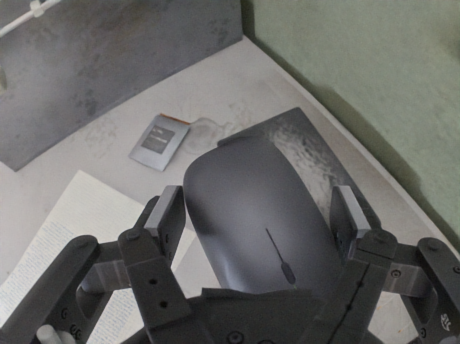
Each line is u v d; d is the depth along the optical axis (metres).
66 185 0.448
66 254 0.096
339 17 0.359
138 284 0.079
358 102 0.429
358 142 0.445
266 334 0.071
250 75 0.516
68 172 0.458
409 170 0.407
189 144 0.463
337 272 0.128
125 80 0.476
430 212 0.408
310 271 0.125
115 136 0.481
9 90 0.358
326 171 0.387
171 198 0.133
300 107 0.480
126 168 0.453
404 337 0.322
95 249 0.101
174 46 0.481
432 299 0.096
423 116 0.332
